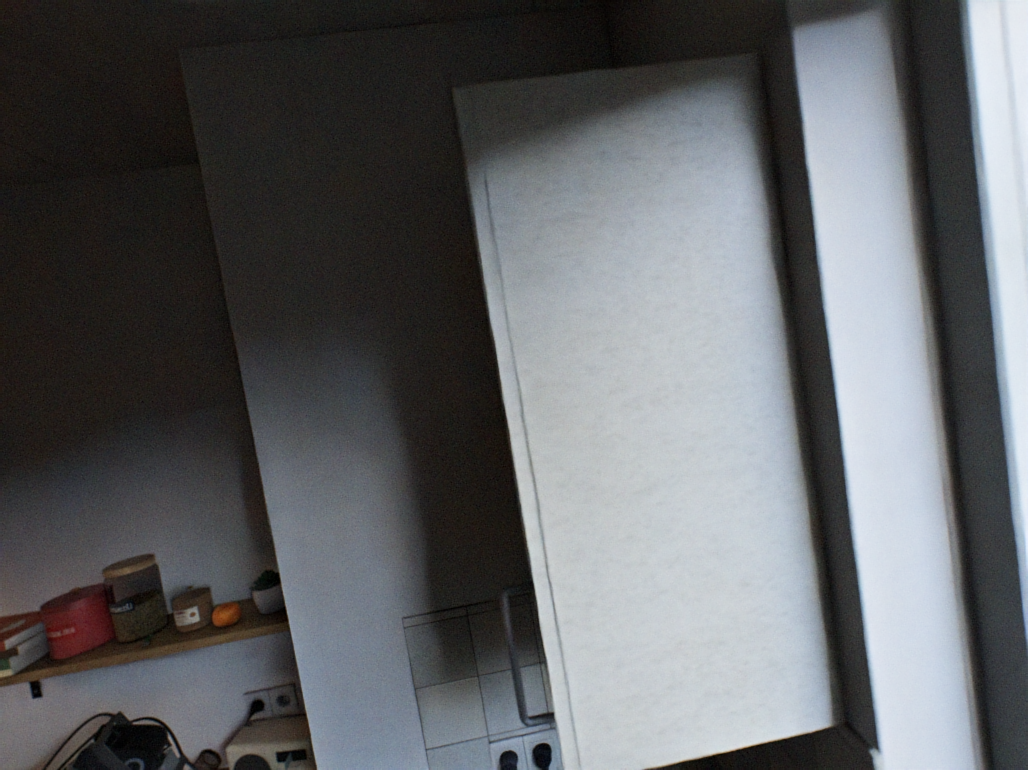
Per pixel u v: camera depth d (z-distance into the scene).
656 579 0.512
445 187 0.927
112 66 0.894
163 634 1.189
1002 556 0.454
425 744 0.961
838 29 0.456
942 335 0.479
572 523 0.501
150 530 1.306
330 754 0.953
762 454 0.516
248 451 1.319
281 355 0.914
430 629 0.952
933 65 0.443
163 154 1.210
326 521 0.934
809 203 0.466
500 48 0.925
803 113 0.457
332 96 0.902
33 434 1.270
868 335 0.472
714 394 0.509
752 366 0.511
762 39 0.495
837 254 0.466
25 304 1.256
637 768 0.519
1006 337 0.425
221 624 1.164
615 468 0.503
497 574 0.967
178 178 1.275
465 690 0.964
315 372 0.920
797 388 0.516
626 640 0.512
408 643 0.950
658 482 0.507
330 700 0.949
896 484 0.481
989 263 0.424
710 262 0.502
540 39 0.930
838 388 0.471
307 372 0.919
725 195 0.501
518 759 0.970
